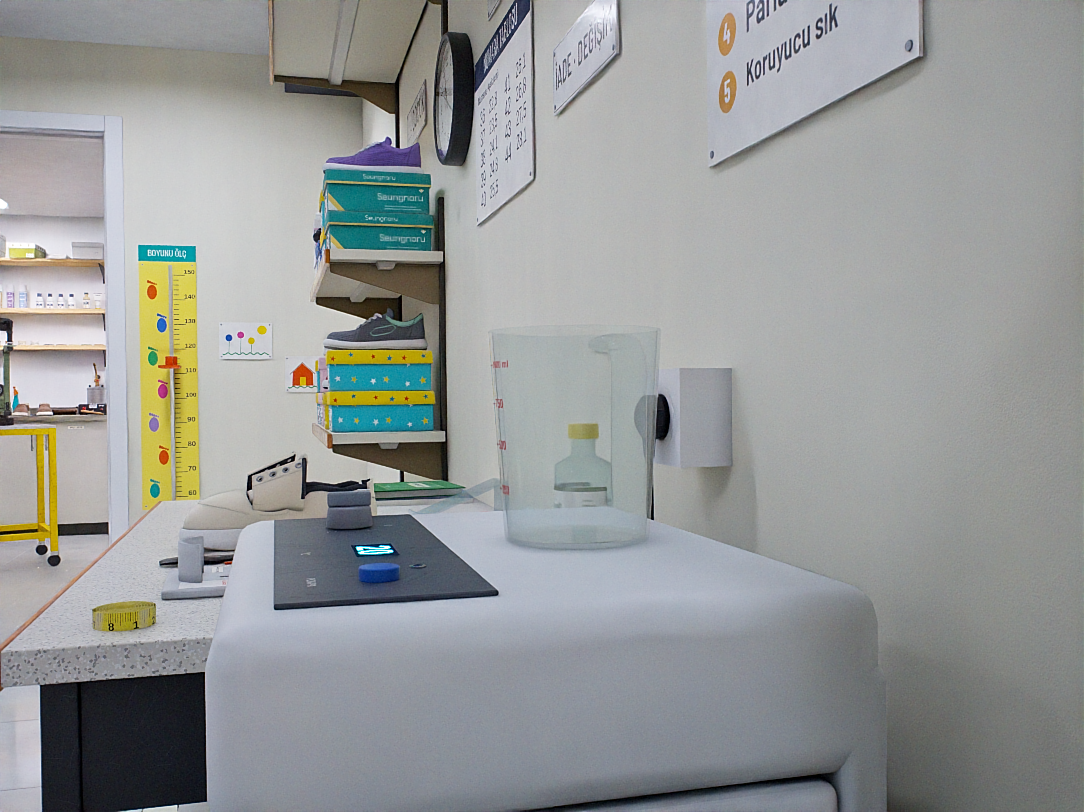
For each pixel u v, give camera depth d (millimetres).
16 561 6208
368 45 2708
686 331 950
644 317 1057
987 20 546
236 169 4135
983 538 555
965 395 568
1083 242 484
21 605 4879
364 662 450
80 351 7808
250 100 4148
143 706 857
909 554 620
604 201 1179
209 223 4109
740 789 508
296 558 612
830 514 708
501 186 1681
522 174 1539
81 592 1045
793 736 505
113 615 868
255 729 437
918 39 596
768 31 774
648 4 1033
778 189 774
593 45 1193
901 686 630
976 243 557
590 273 1235
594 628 480
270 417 4177
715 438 854
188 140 4086
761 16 785
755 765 501
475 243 1931
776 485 784
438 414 2397
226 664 438
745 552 633
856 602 519
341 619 462
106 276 4008
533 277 1505
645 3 1042
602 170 1185
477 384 1932
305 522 786
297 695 442
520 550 652
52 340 7756
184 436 4082
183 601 993
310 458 4220
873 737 517
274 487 1335
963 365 569
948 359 582
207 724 448
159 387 4056
